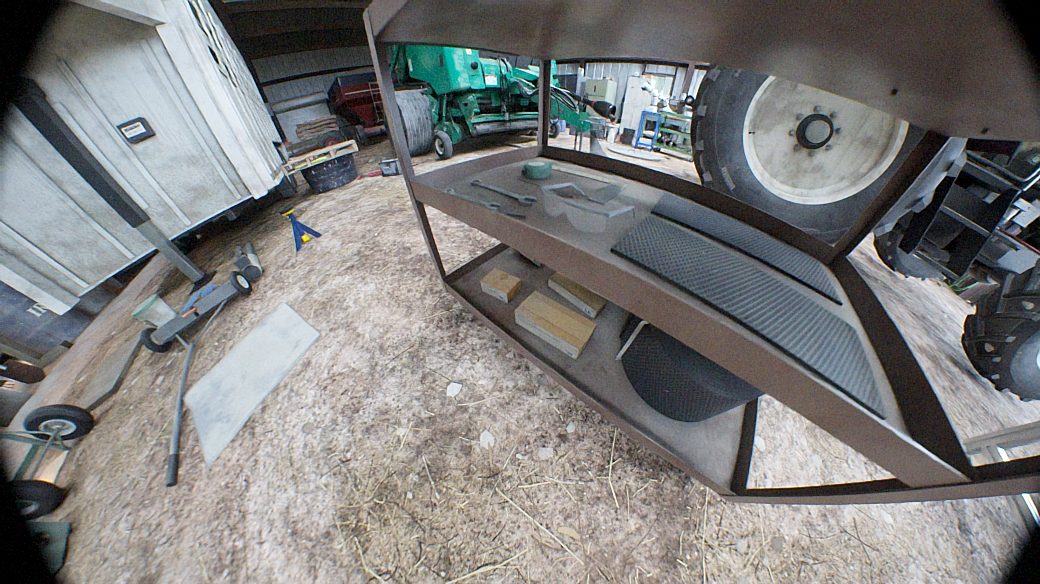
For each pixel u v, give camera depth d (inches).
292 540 10.15
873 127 17.77
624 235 13.47
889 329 5.75
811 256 13.53
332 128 182.60
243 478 12.37
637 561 11.71
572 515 15.03
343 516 12.98
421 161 111.70
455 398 23.10
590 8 7.57
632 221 15.00
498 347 28.12
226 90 25.10
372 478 16.05
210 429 14.38
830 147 25.71
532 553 12.79
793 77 7.95
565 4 7.39
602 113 87.17
